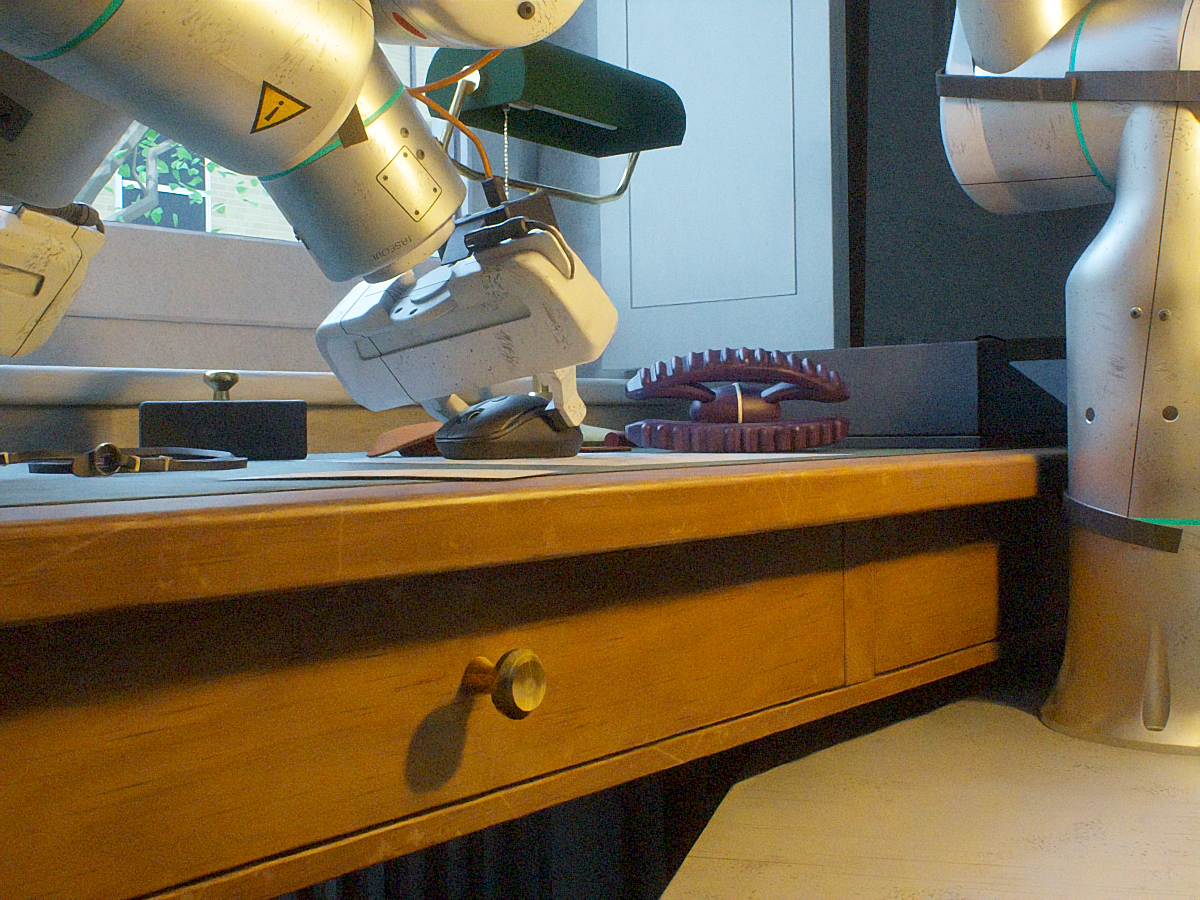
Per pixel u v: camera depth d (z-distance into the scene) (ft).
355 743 1.568
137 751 1.359
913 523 2.592
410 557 1.480
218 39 1.704
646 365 5.200
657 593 1.995
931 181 7.196
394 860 4.081
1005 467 2.632
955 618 2.721
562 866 4.451
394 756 1.612
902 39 6.970
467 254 2.799
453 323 2.726
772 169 4.834
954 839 1.946
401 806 1.619
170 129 1.823
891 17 6.885
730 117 4.944
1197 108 2.435
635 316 5.230
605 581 1.906
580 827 5.032
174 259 4.320
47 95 1.977
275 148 1.877
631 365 5.246
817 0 4.711
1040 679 3.122
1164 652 2.470
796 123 4.770
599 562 1.897
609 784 1.909
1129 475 2.511
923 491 2.376
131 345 4.277
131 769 1.354
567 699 1.844
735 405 3.103
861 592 2.441
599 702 1.894
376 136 2.484
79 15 1.590
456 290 2.652
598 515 1.718
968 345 3.137
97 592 1.203
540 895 4.448
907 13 7.014
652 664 1.984
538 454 2.822
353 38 1.863
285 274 4.643
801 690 2.288
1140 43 2.495
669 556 2.018
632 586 1.951
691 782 5.013
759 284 4.874
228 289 4.471
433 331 2.764
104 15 1.603
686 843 5.015
